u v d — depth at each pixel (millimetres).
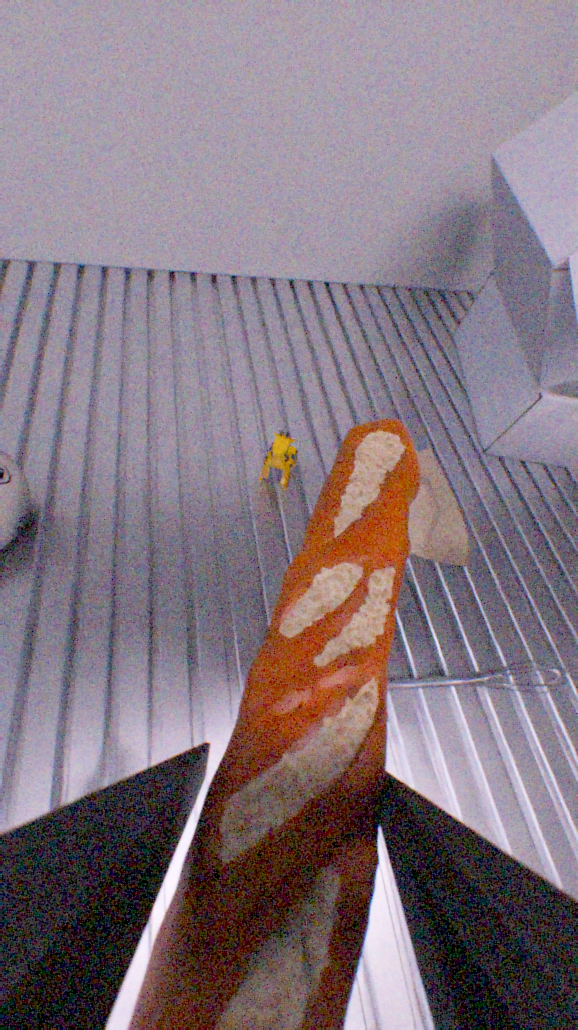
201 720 288
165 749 265
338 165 466
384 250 571
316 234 533
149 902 65
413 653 330
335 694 89
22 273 484
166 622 307
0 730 254
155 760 271
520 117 456
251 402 443
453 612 358
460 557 386
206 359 465
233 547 349
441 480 433
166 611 311
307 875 70
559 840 280
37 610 305
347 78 400
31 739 255
